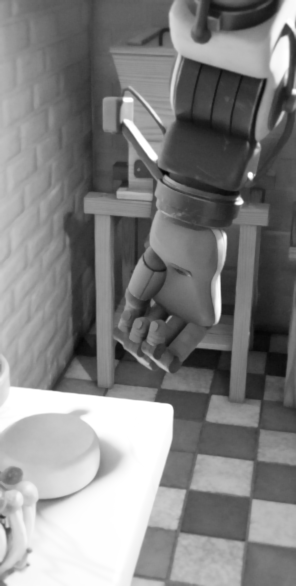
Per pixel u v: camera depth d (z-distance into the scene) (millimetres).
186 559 1767
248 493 1975
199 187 577
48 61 2104
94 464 611
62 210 2341
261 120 551
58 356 2450
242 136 561
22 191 1985
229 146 565
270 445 2162
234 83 540
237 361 2296
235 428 2233
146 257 633
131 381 2462
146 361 646
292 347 2252
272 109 550
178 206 579
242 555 1782
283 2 499
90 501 597
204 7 477
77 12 2324
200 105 555
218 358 2610
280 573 1735
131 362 2572
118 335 643
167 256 613
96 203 2169
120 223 2720
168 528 1855
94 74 2531
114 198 2166
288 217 2600
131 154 2144
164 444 687
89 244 2702
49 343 2335
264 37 488
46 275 2251
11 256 1954
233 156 563
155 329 615
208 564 1754
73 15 2287
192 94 552
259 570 1741
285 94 556
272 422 2264
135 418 700
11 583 524
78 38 2355
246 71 522
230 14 481
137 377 2484
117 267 2790
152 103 2068
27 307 2105
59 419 642
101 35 2479
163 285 650
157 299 666
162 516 1892
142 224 2706
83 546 554
